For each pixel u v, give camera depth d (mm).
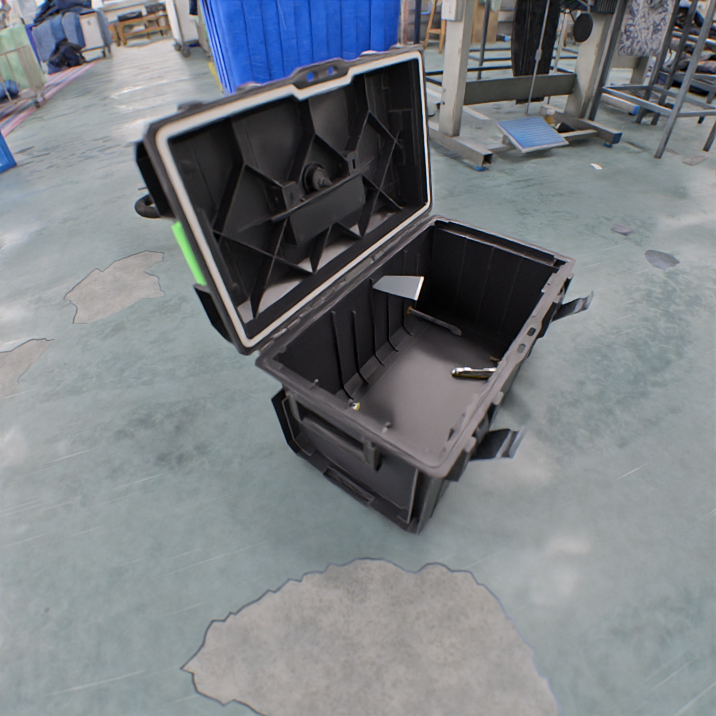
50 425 779
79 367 894
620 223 1270
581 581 553
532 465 689
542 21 1634
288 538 618
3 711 429
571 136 1746
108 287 1114
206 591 563
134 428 771
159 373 872
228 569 586
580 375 825
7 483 685
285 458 717
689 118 2233
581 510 627
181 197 414
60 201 1598
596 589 543
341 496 664
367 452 511
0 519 634
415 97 700
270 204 588
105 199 1566
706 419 732
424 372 829
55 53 5342
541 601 538
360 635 521
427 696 467
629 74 3184
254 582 572
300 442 700
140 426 774
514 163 1635
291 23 1602
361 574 577
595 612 522
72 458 724
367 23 1727
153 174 439
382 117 723
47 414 799
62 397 831
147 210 1086
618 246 1170
